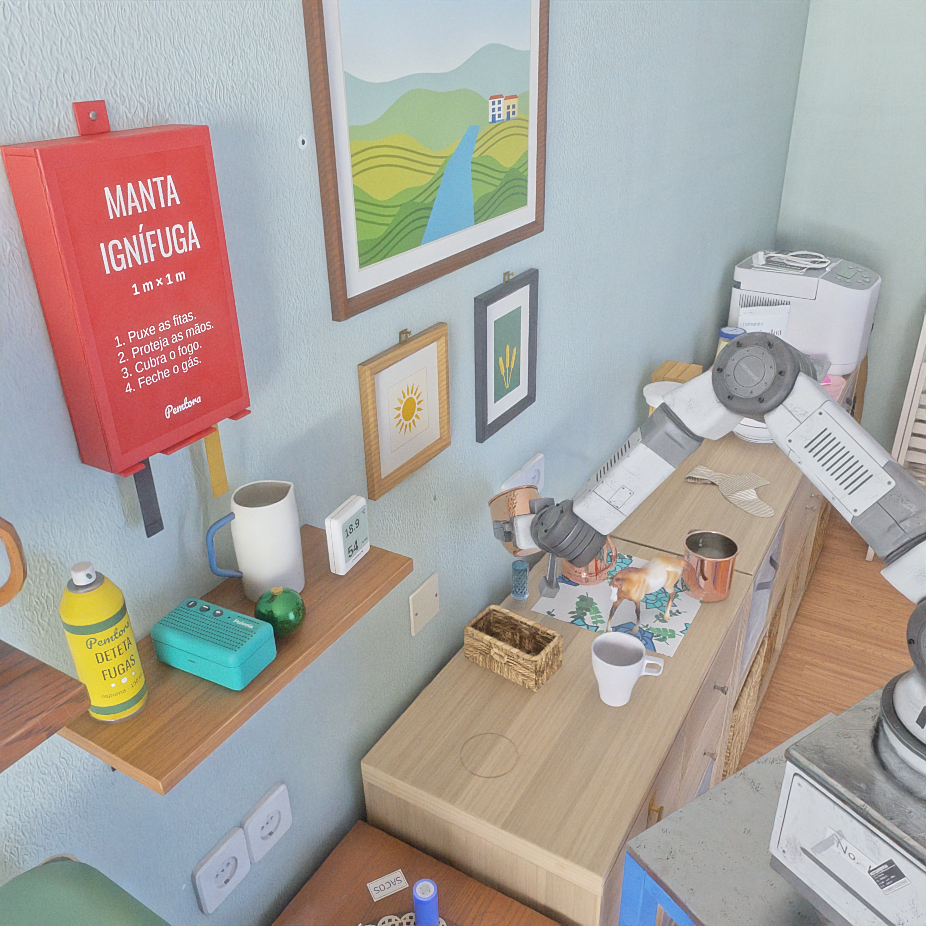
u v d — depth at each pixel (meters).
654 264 2.025
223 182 0.826
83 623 0.703
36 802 0.795
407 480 1.252
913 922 0.812
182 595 0.902
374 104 0.985
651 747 1.268
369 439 1.123
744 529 1.805
